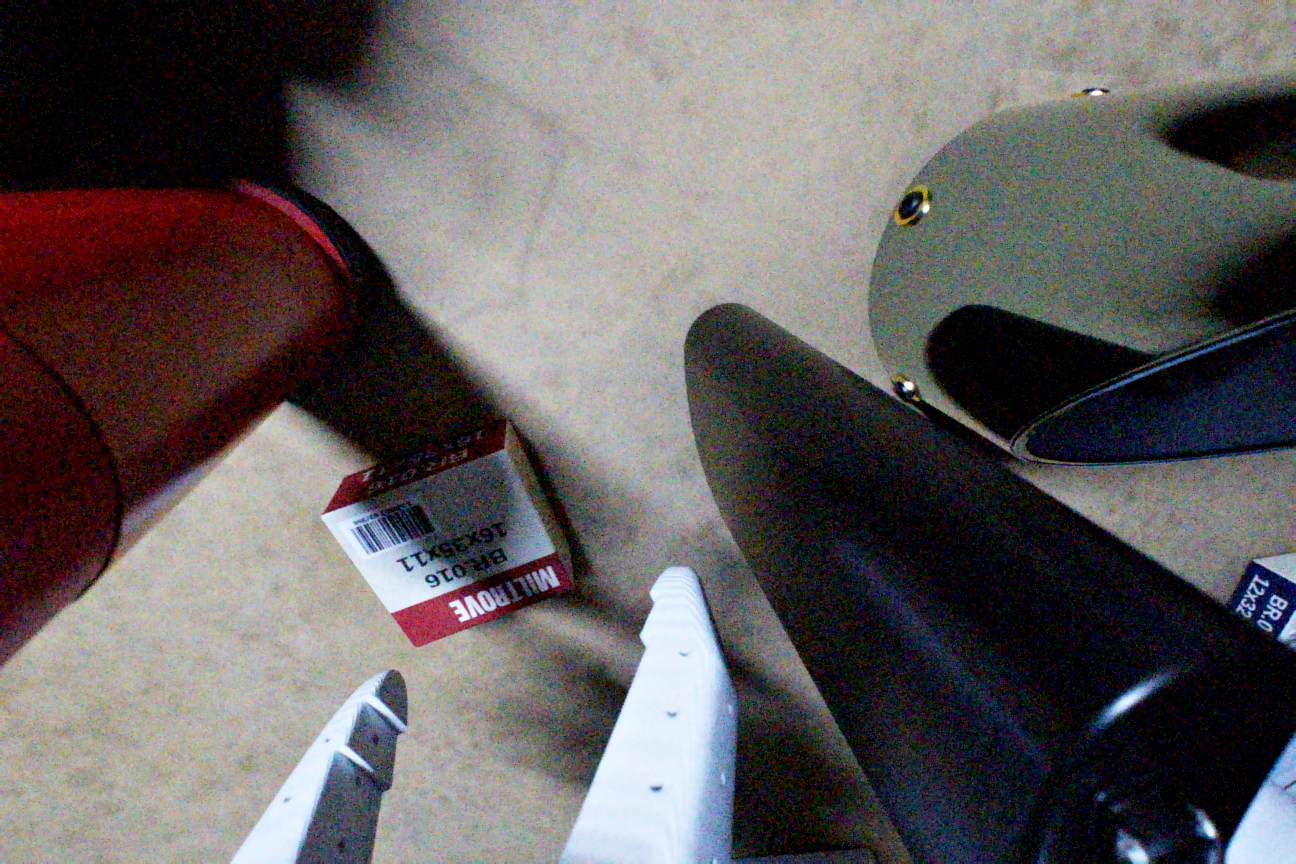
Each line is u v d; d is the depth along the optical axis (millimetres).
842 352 160
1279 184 73
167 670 165
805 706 224
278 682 174
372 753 101
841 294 153
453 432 150
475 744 200
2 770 169
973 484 63
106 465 51
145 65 107
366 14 110
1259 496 220
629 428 158
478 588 148
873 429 78
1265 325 71
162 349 60
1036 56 136
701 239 140
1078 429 133
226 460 142
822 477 80
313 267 104
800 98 130
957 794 58
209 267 74
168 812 188
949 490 63
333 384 139
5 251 51
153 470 57
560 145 126
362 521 134
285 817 86
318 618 166
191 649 163
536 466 158
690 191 135
